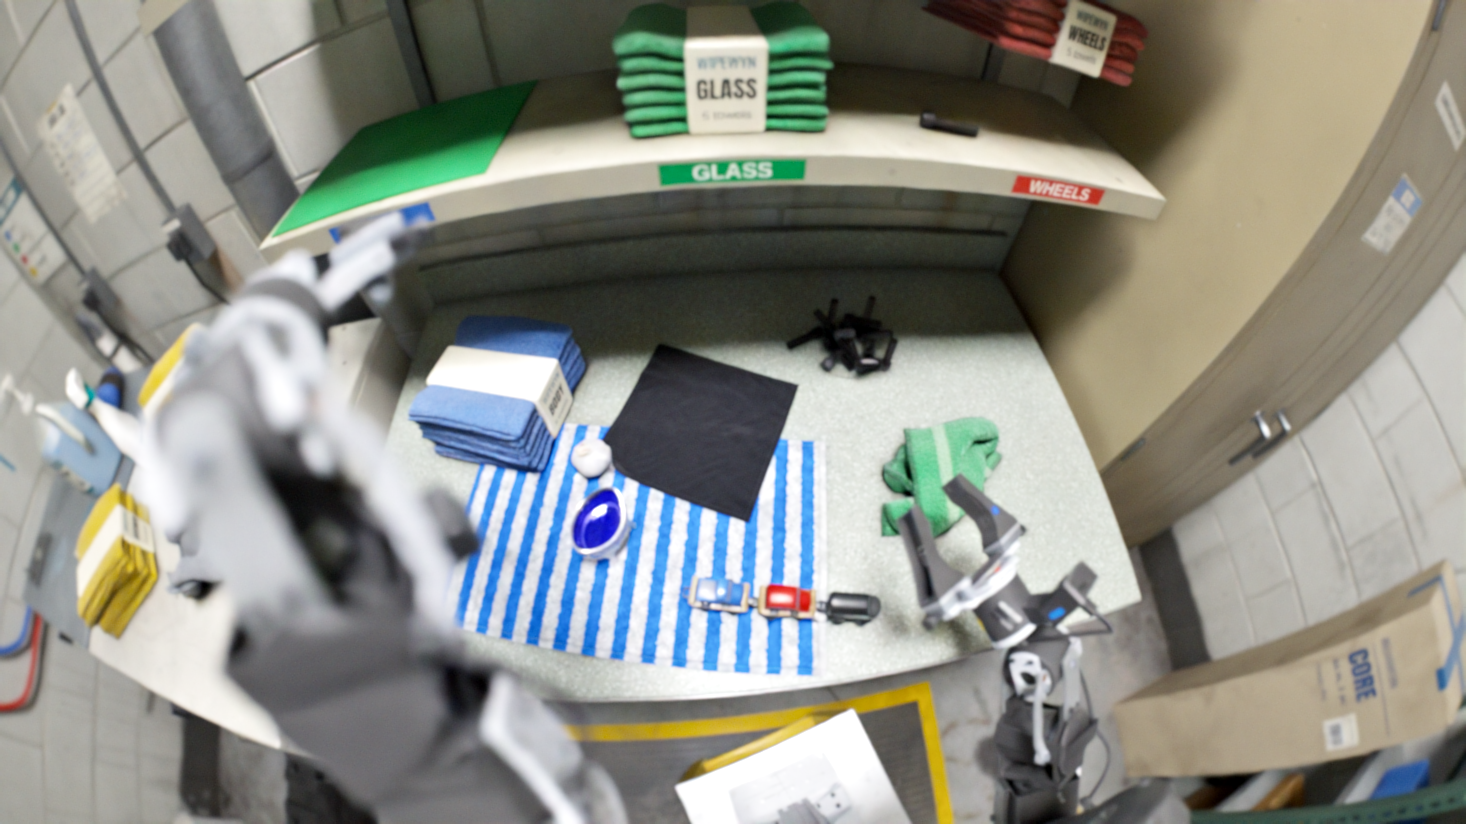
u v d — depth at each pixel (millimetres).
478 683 179
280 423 99
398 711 108
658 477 628
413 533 121
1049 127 486
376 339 686
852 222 807
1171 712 889
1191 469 764
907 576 561
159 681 326
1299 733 454
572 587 548
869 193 758
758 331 772
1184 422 558
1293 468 776
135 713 595
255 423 91
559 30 492
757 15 406
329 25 385
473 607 527
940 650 509
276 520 91
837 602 498
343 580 121
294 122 480
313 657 90
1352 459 573
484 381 603
